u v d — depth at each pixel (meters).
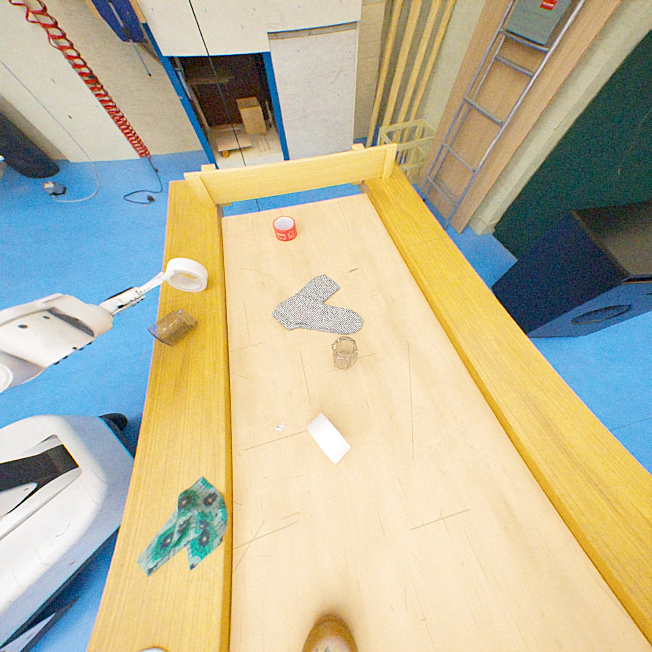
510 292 1.403
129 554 0.457
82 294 1.571
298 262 0.855
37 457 0.767
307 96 1.888
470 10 1.559
